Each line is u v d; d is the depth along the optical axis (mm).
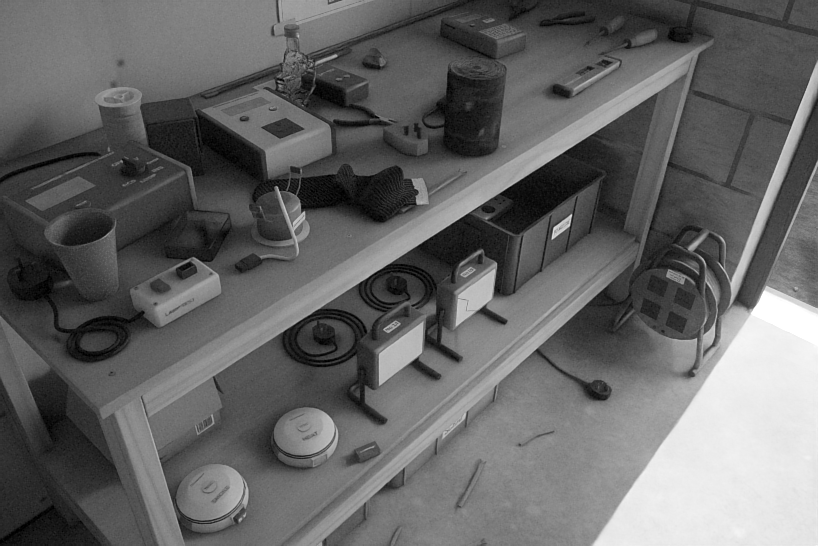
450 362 1723
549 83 1557
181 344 907
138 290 932
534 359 2102
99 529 1357
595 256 2068
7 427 1486
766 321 2261
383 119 1381
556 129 1391
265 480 1451
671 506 1730
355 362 1714
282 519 1384
